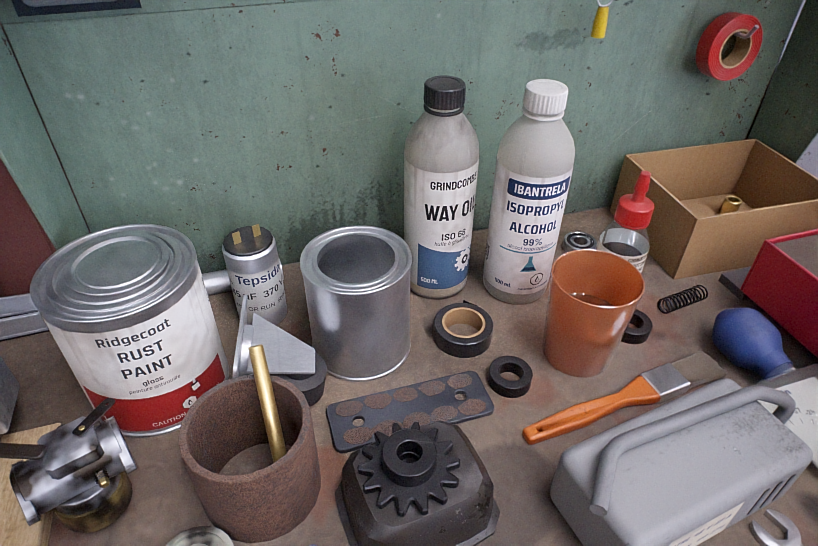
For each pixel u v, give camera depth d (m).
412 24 0.489
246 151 0.515
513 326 0.536
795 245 0.505
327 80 0.497
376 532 0.346
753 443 0.374
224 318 0.542
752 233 0.574
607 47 0.558
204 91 0.472
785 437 0.378
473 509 0.360
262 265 0.487
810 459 0.371
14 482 0.340
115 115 0.463
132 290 0.385
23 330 0.517
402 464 0.353
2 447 0.342
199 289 0.418
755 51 0.578
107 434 0.364
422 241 0.520
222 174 0.522
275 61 0.474
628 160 0.633
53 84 0.436
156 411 0.427
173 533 0.385
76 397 0.470
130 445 0.436
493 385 0.475
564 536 0.385
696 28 0.575
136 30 0.430
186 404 0.439
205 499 0.358
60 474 0.342
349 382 0.484
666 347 0.517
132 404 0.417
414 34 0.494
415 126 0.476
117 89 0.452
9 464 0.408
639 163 0.647
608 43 0.556
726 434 0.379
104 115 0.461
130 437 0.442
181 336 0.406
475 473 0.372
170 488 0.409
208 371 0.447
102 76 0.443
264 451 0.433
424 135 0.465
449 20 0.496
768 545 0.376
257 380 0.383
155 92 0.461
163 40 0.440
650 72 0.591
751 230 0.570
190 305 0.406
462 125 0.466
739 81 0.634
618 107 0.607
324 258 0.492
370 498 0.358
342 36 0.478
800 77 0.611
